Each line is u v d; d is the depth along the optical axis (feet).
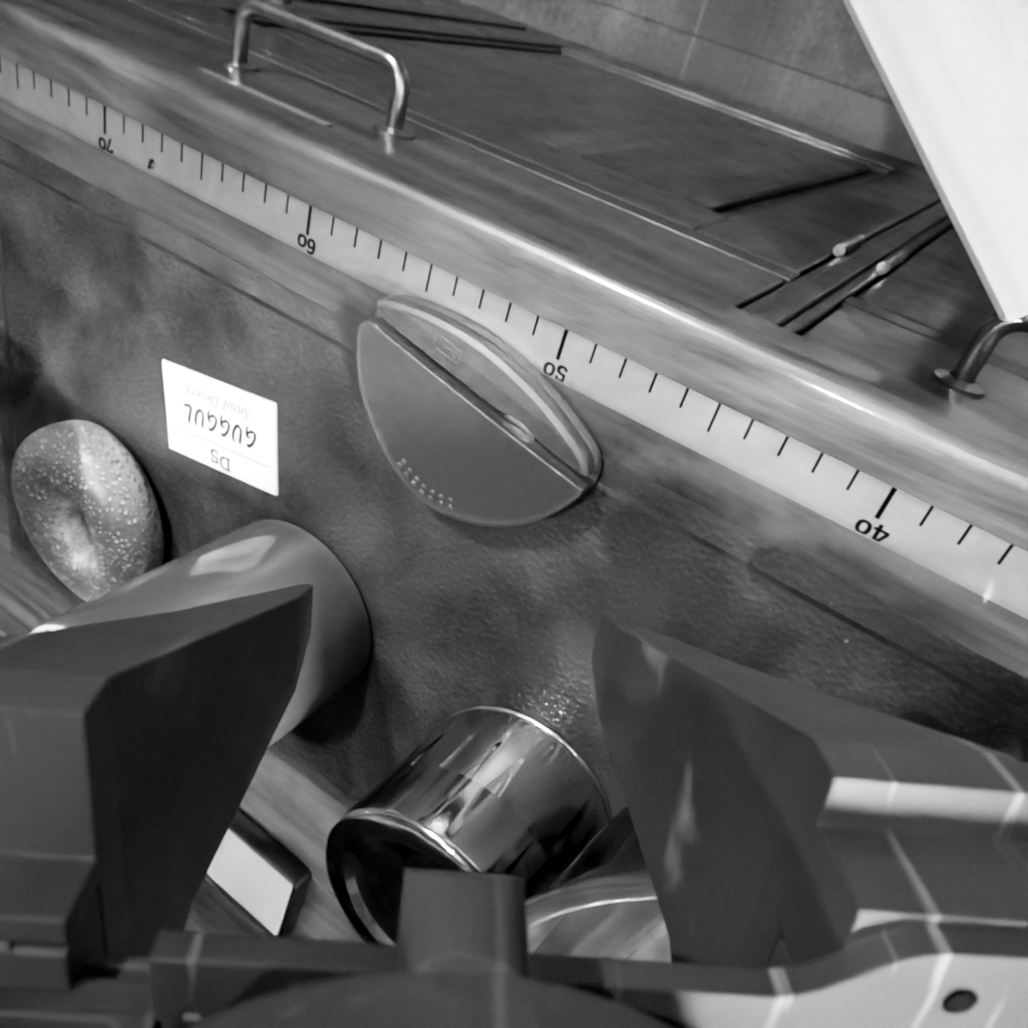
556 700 1.041
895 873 0.269
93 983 0.273
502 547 0.992
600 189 1.458
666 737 0.413
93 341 1.237
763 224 1.559
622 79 2.899
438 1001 0.195
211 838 0.395
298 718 1.098
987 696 0.769
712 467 0.821
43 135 1.125
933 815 0.285
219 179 0.998
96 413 1.301
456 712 1.136
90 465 1.237
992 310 1.474
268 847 1.497
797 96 3.281
